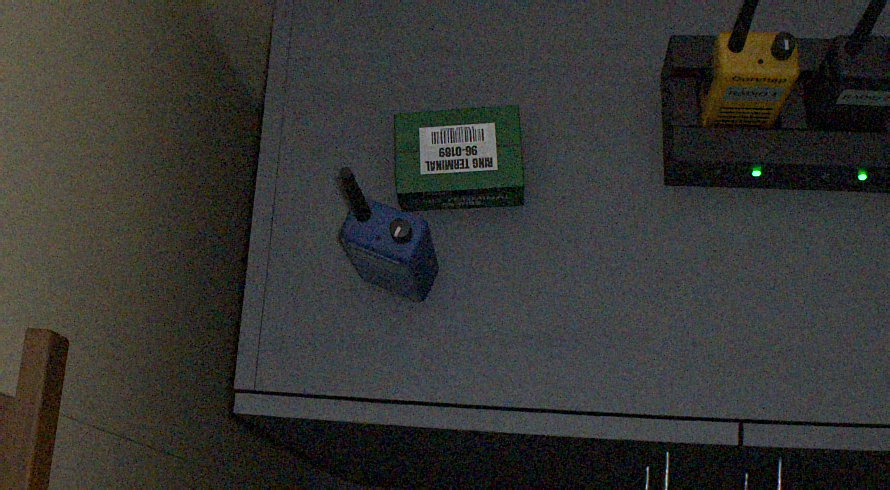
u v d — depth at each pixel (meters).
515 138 0.781
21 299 0.700
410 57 0.877
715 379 0.725
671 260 0.760
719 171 0.731
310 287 0.847
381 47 0.888
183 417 1.039
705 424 0.720
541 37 0.845
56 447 0.759
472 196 0.795
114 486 0.870
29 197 0.706
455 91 0.855
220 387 1.160
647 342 0.749
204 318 1.094
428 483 1.332
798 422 0.700
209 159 1.092
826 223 0.727
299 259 0.856
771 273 0.732
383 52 0.886
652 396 0.737
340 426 0.839
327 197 0.864
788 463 0.780
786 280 0.727
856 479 0.852
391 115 0.867
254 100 1.259
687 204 0.768
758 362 0.718
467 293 0.804
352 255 0.762
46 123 0.726
